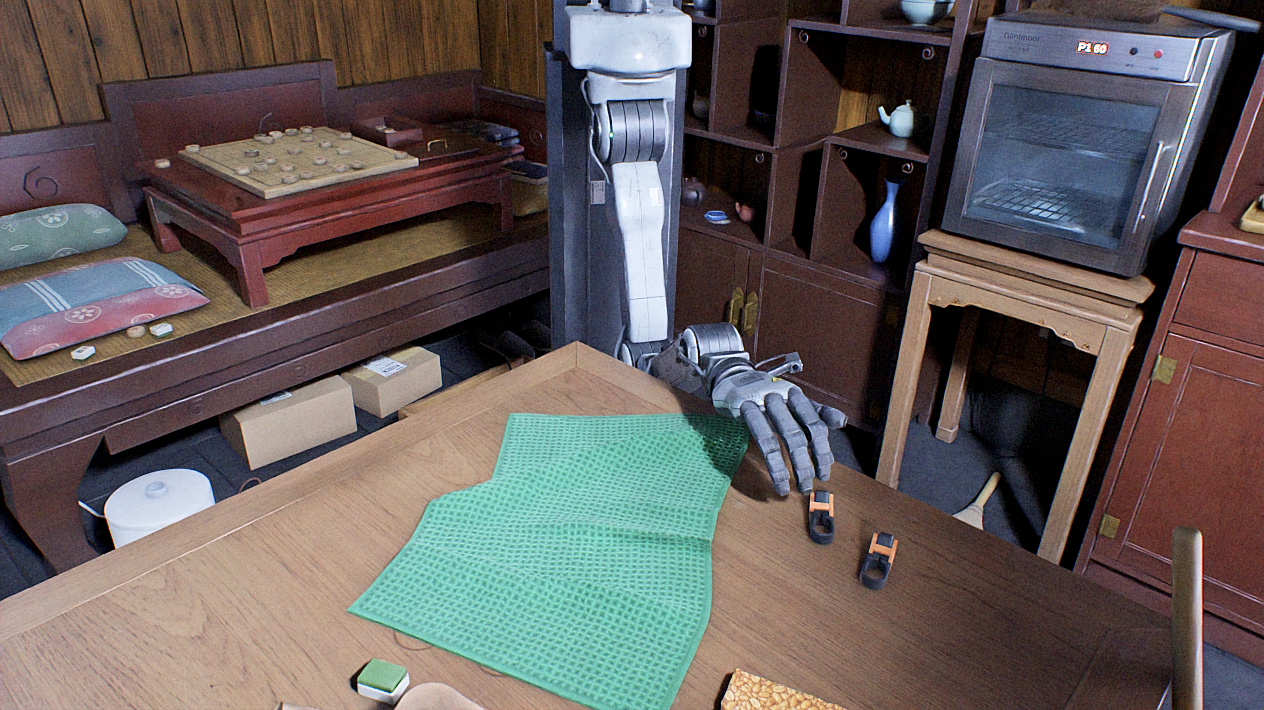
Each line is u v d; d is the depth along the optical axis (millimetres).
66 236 2356
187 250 2439
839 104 2467
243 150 2377
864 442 2474
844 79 2432
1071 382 2255
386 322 2319
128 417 1891
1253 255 1520
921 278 1958
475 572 867
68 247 2369
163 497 1735
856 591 874
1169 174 1602
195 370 1943
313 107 2943
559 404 1181
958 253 1876
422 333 2410
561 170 1613
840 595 868
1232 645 1800
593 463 1035
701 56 2737
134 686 754
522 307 3230
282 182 2130
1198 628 755
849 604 858
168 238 2401
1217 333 1610
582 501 987
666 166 1638
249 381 2066
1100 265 1723
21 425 1719
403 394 2571
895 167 2413
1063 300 1780
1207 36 1510
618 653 791
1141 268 1700
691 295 2661
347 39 3037
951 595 872
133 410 1896
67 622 818
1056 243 1766
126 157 2567
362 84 3078
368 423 2504
